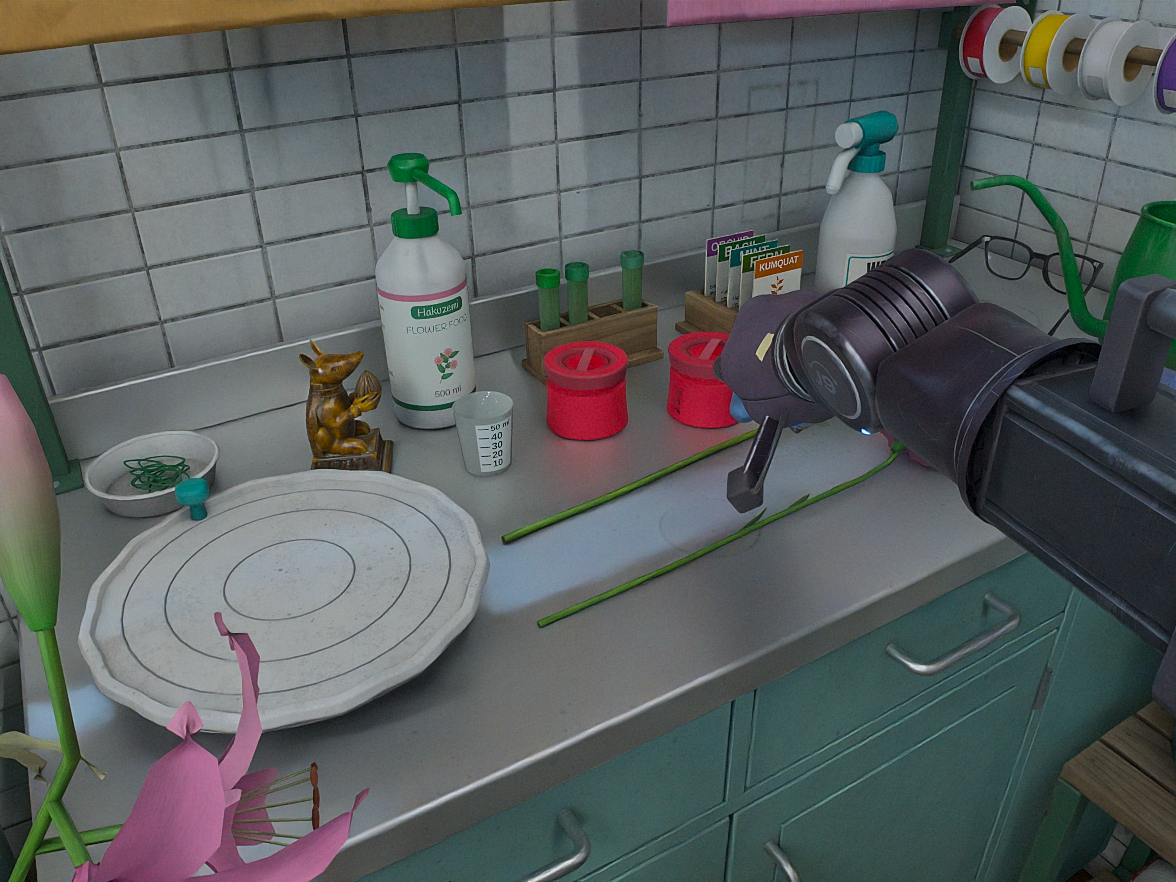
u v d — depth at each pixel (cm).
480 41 83.4
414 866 51.4
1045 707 90.0
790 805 71.1
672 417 81.4
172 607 54.8
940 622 70.7
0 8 50.7
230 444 79.0
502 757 49.2
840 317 42.0
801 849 74.9
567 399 76.7
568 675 54.4
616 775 57.4
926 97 114.9
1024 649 81.5
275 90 76.3
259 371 81.9
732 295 92.7
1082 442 31.2
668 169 99.9
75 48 67.6
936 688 75.3
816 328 42.8
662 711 53.0
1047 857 96.2
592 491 71.4
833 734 69.6
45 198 70.9
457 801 47.3
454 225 90.0
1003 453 34.9
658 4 90.8
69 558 65.2
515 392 86.2
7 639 84.4
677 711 53.8
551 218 95.2
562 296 95.0
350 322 88.8
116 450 74.1
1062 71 93.6
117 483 73.3
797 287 91.6
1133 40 86.6
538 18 85.2
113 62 69.3
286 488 66.0
